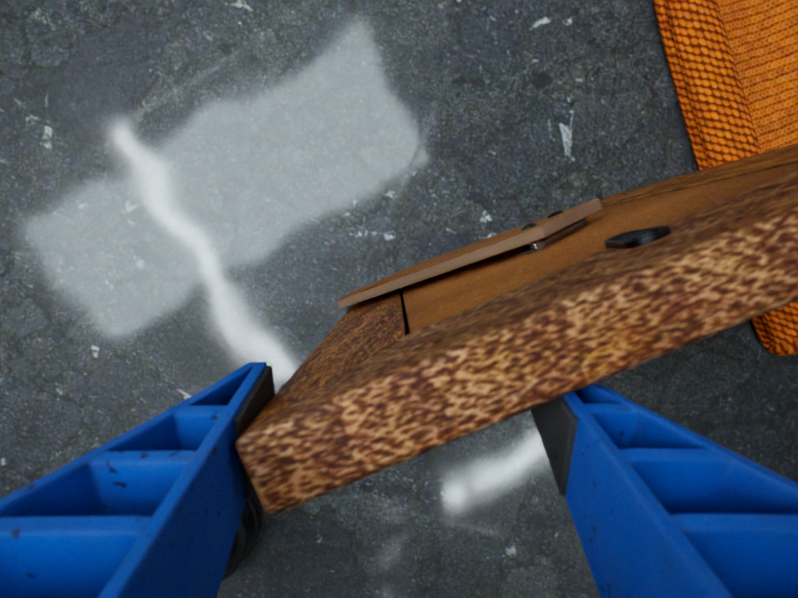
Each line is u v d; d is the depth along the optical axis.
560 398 0.092
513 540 0.310
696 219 0.101
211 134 0.291
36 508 0.067
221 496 0.079
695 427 0.303
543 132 0.290
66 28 0.287
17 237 0.297
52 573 0.062
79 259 0.298
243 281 0.298
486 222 0.294
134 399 0.304
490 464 0.306
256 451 0.082
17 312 0.301
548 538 0.310
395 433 0.082
